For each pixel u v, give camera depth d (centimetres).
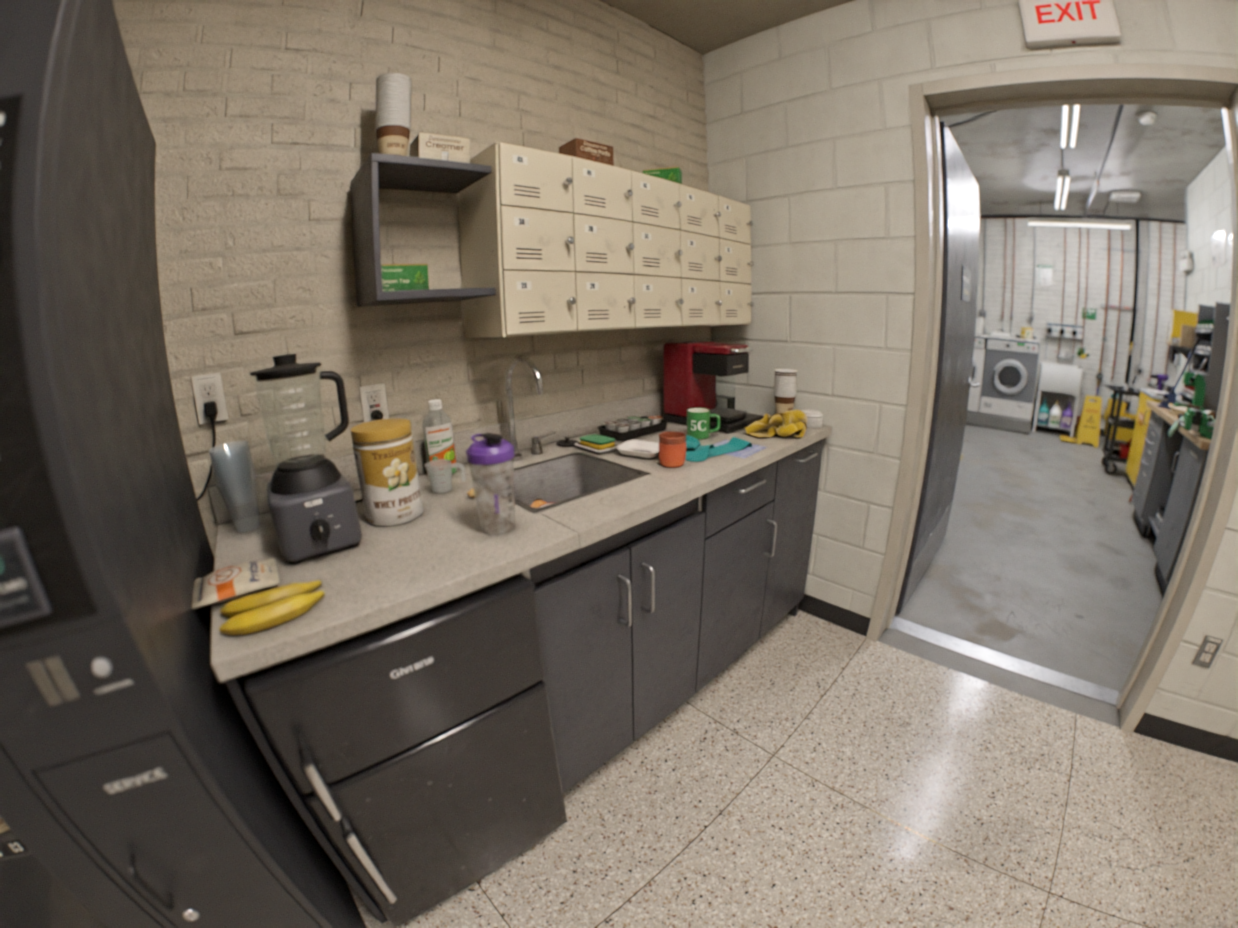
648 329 187.1
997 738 116.8
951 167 148.6
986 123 255.1
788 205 172.7
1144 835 63.8
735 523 142.1
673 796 118.0
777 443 153.0
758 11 142.8
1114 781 84.7
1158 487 206.7
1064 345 484.5
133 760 32.0
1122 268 399.9
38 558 25.9
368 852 67.6
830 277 167.0
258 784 56.2
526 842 97.3
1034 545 234.4
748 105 172.4
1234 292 72.5
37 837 21.4
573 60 138.7
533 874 94.2
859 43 131.8
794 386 178.5
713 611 143.4
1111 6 65.5
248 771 54.4
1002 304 538.1
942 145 140.9
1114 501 276.7
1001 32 96.4
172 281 80.3
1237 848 40.1
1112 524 242.4
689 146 185.4
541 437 149.6
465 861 84.6
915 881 80.2
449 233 125.7
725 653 155.6
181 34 64.7
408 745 71.9
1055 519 263.0
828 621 194.6
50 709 25.9
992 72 103.0
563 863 97.6
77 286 32.2
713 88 181.9
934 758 116.3
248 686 53.5
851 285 161.5
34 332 24.2
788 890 85.8
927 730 127.8
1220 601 77.7
